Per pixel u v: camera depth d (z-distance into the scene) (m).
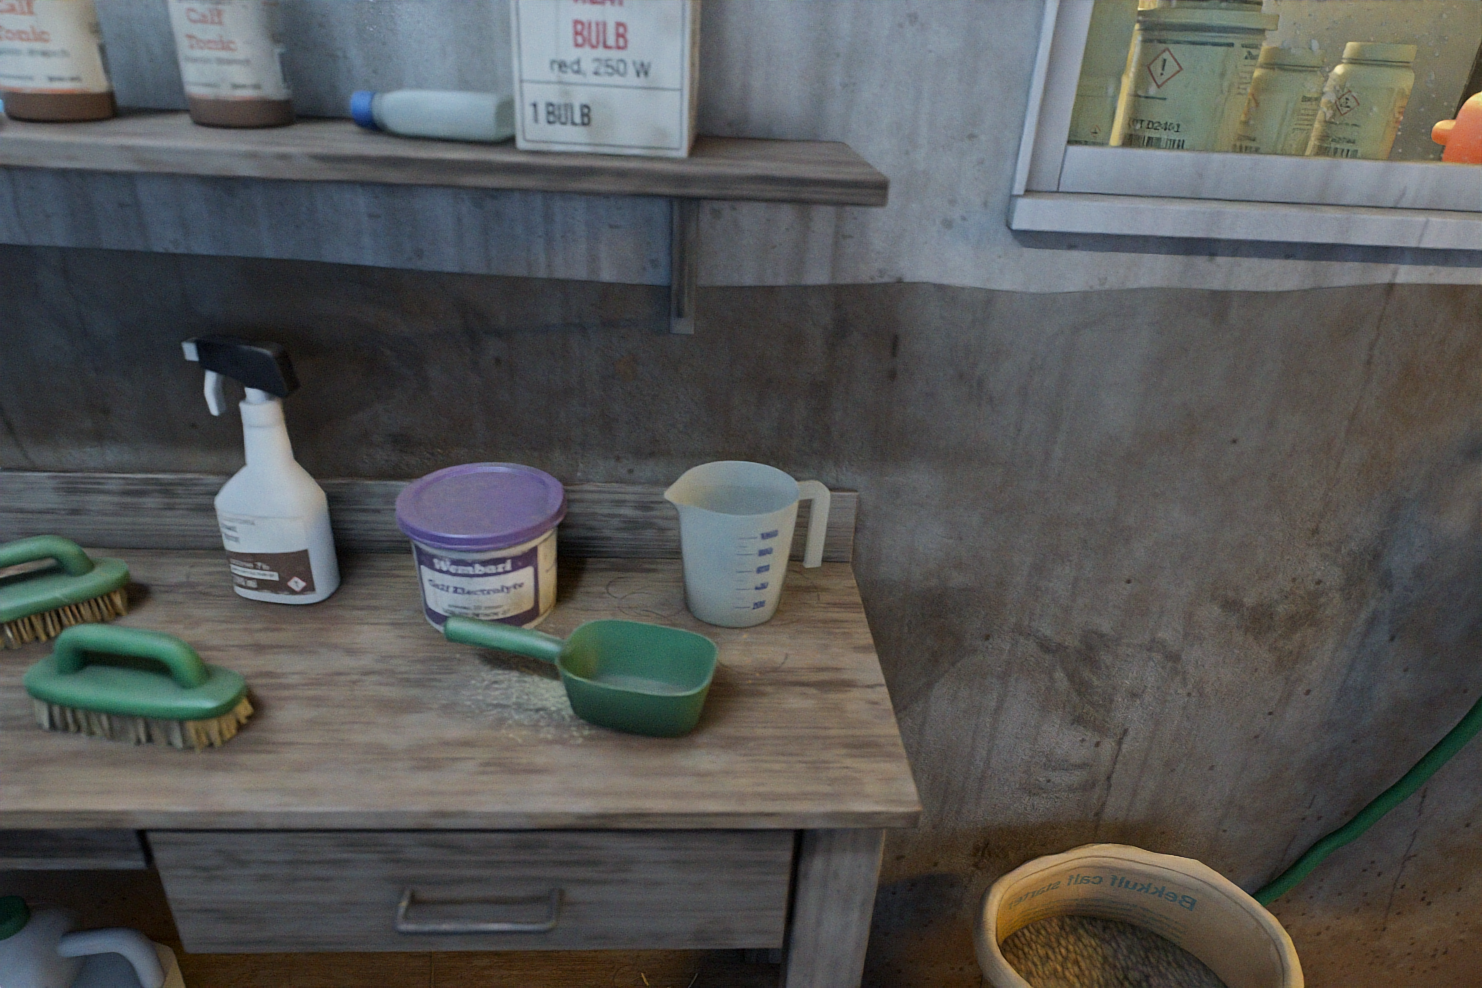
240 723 0.782
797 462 1.033
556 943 0.789
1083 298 0.964
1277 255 0.956
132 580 0.962
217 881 0.737
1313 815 1.324
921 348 0.980
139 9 0.807
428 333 0.947
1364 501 1.092
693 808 0.724
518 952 1.314
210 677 0.761
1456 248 0.942
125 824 0.701
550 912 0.738
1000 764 1.251
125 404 0.965
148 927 1.310
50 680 0.747
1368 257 0.961
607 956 1.316
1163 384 1.012
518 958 1.306
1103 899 1.266
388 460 1.008
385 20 0.820
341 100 0.847
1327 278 0.969
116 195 0.875
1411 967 1.492
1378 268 0.967
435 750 0.765
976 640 1.156
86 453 0.987
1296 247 0.953
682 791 0.739
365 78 0.840
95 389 0.956
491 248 0.914
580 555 1.047
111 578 0.885
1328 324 0.990
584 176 0.669
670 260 0.927
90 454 0.988
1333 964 1.478
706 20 0.833
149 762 0.737
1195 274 0.961
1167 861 1.216
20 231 0.885
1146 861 1.221
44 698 0.745
